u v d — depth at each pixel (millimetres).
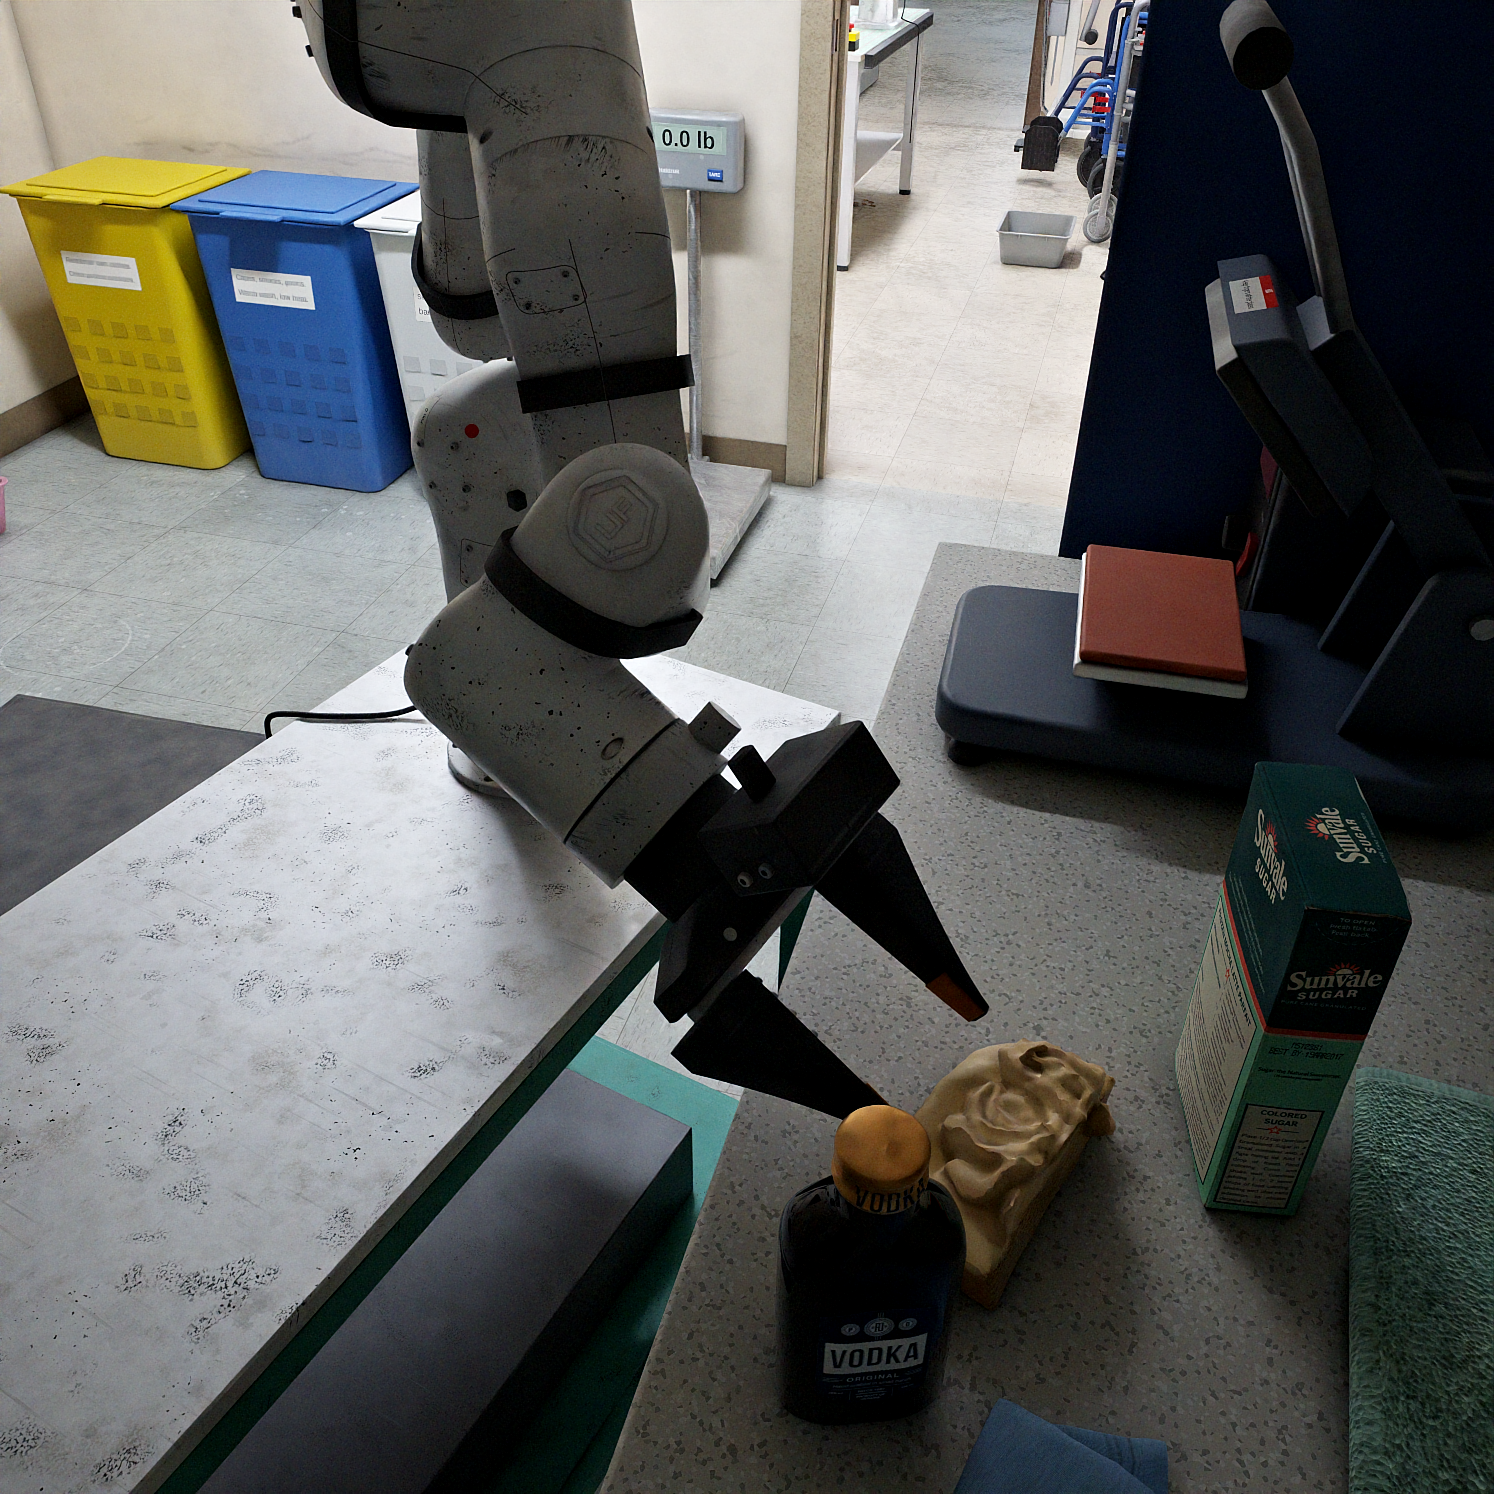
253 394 3157
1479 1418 476
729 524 2953
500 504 889
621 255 587
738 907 543
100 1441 619
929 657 939
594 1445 1170
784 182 2928
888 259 4988
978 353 4145
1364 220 898
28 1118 769
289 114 3145
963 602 924
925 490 3307
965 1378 508
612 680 558
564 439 654
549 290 597
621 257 587
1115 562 878
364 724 1101
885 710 883
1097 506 1056
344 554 2977
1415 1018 664
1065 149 6657
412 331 2942
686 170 2883
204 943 888
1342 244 910
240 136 3209
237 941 890
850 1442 488
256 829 987
